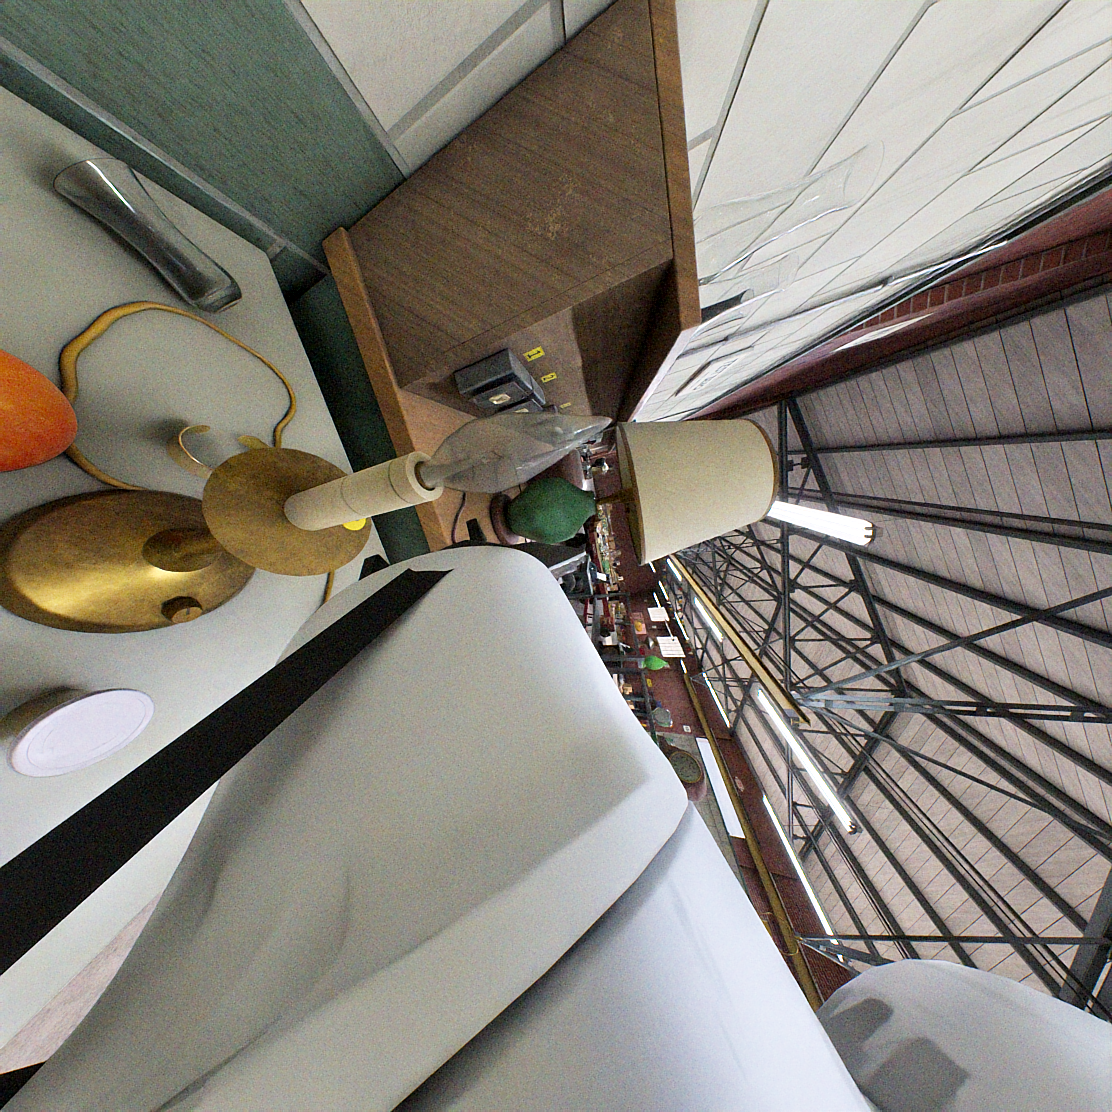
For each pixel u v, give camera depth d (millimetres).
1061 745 3596
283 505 128
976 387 2804
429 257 317
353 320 360
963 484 3295
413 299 338
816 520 3400
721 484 391
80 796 166
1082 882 3745
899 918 5699
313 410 346
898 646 5557
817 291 856
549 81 243
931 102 363
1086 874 3722
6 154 179
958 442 3038
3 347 167
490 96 256
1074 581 2798
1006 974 4291
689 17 239
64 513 167
